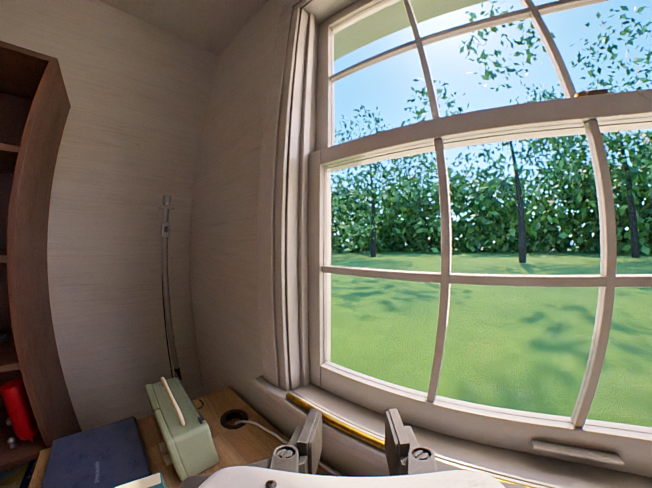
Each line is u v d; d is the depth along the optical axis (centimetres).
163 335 77.4
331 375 44.4
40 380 25.7
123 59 57.4
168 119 80.3
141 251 73.4
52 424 24.2
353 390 40.6
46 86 25.9
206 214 78.2
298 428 9.8
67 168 47.6
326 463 37.3
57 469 14.3
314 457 7.9
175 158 85.3
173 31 71.6
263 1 66.5
